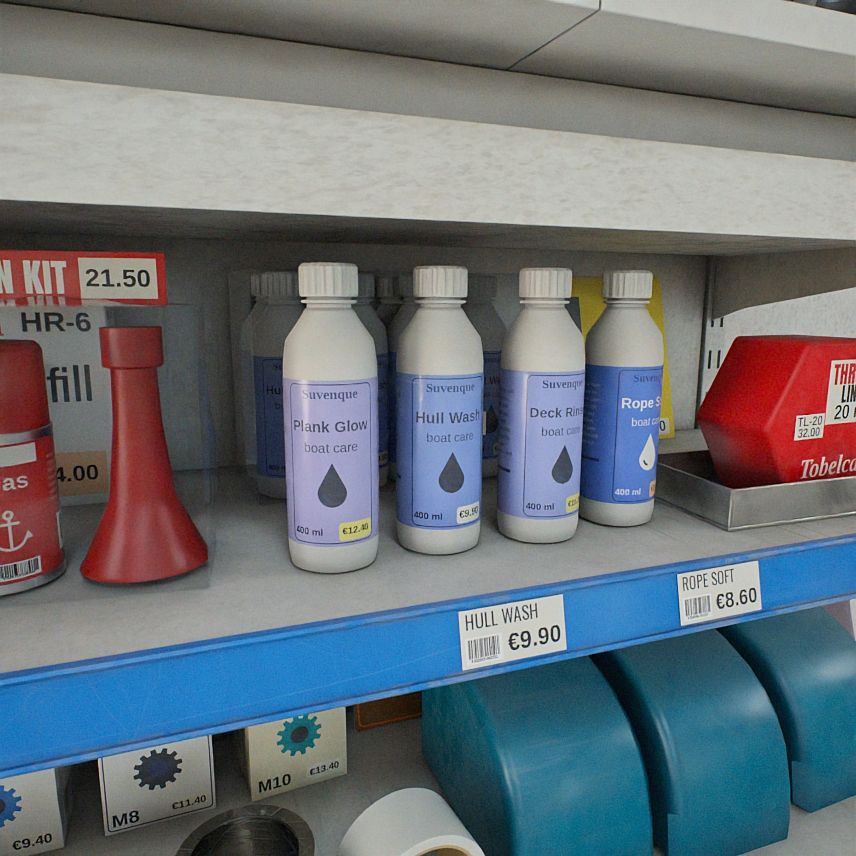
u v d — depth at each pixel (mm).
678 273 805
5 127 246
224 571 401
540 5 277
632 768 523
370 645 340
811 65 347
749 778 550
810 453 512
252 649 320
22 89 248
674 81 373
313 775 629
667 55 333
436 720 616
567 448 435
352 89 328
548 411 427
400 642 345
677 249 709
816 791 597
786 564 437
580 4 278
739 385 526
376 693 338
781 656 622
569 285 433
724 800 541
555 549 438
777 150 425
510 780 497
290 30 304
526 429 432
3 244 560
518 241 617
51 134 251
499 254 719
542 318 427
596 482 479
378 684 340
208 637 323
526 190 321
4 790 533
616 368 459
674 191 351
